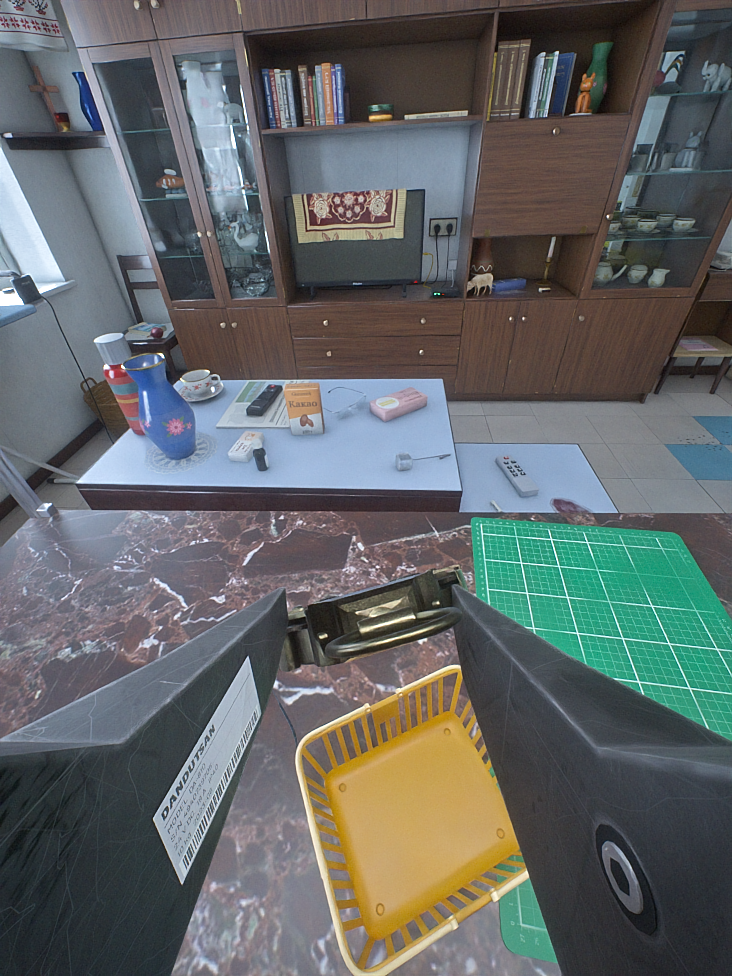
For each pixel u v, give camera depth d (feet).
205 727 0.210
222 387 4.064
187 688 0.195
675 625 1.527
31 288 5.419
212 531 2.051
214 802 0.217
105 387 7.870
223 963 0.932
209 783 0.212
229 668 0.234
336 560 1.865
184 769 0.191
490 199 5.976
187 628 1.624
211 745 0.214
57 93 6.684
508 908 0.974
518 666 0.202
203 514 2.155
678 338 7.405
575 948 0.166
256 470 3.023
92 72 5.419
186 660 0.217
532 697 0.189
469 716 1.322
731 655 1.427
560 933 0.177
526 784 0.201
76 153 7.204
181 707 0.190
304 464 3.055
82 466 7.164
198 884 0.205
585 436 7.158
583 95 5.493
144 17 5.043
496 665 0.230
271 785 1.199
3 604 1.757
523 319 6.967
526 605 1.625
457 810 1.120
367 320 7.295
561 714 0.165
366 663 1.477
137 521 2.136
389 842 1.077
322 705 1.370
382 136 6.709
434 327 7.276
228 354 7.956
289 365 8.001
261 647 0.276
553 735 0.173
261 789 1.193
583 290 6.671
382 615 0.267
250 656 0.260
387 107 5.893
